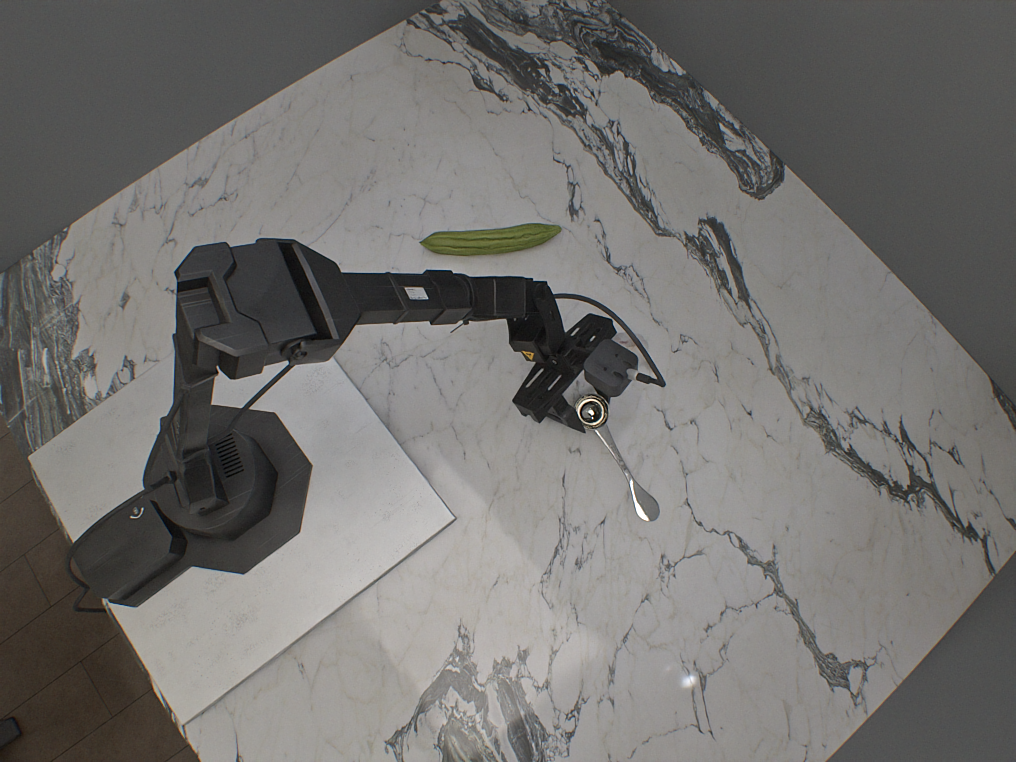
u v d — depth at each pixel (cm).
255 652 79.2
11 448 161.7
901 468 88.9
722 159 103.1
